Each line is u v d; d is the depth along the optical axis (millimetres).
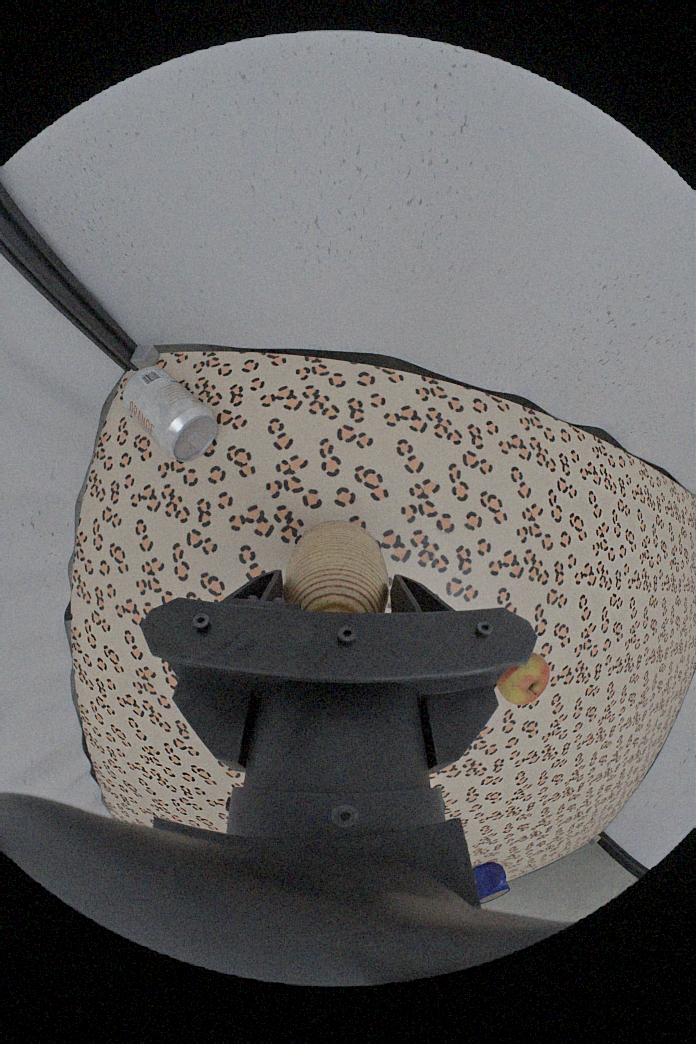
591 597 271
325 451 296
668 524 281
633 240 51
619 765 212
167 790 234
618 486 290
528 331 195
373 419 301
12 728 112
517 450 296
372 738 56
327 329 276
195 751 249
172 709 257
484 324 208
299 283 211
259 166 88
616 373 178
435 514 287
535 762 237
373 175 96
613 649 258
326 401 304
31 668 180
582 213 60
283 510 288
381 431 299
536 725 248
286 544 284
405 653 63
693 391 124
